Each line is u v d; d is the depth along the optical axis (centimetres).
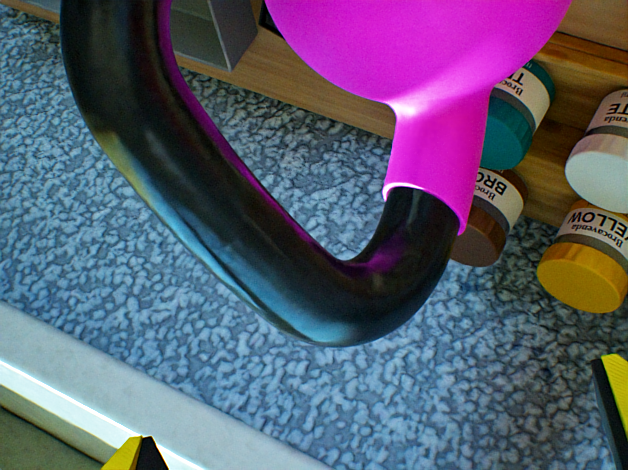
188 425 45.8
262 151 61.8
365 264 34.5
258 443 44.8
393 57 33.3
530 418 49.5
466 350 52.2
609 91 44.1
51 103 66.9
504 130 43.1
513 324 52.4
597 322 51.9
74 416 51.1
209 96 65.0
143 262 58.4
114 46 26.7
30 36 70.9
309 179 60.1
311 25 33.9
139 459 18.6
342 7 32.5
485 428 49.6
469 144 36.5
